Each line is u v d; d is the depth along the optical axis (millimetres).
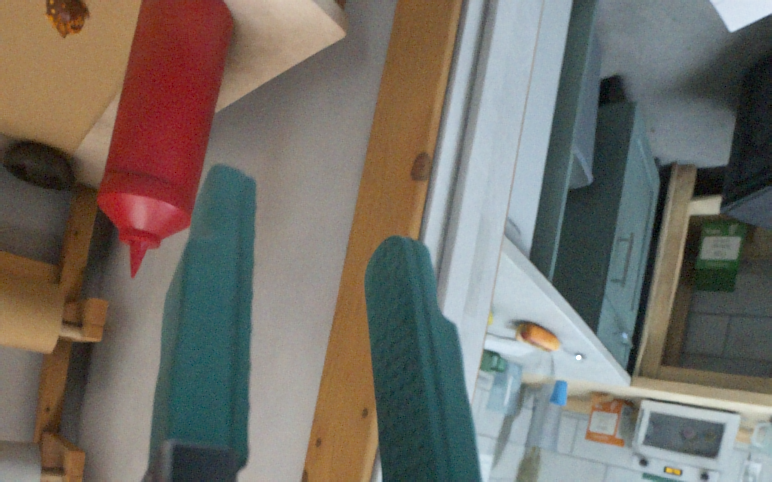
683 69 1090
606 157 1213
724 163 1404
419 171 325
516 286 879
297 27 331
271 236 472
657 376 1578
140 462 668
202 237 90
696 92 1152
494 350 1482
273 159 477
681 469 1619
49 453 758
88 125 531
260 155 495
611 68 1162
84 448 859
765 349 1719
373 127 357
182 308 80
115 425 745
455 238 346
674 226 1513
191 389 76
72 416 890
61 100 477
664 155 1464
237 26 339
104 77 428
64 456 689
